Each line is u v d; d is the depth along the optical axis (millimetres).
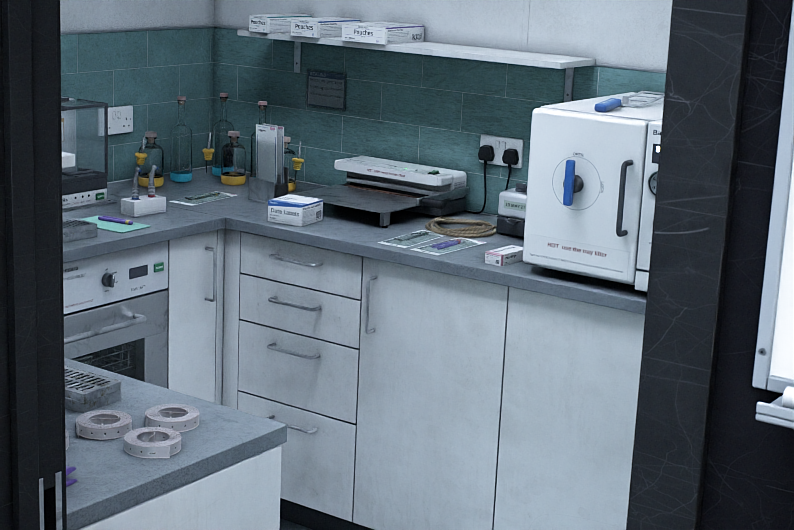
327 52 4497
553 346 3504
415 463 3819
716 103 1064
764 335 1073
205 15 4722
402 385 3800
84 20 4288
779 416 1018
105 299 3732
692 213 1091
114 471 2160
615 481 3466
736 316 1098
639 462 1155
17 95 1620
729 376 1110
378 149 4445
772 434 1097
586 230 3407
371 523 3946
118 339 3798
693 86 1073
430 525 3825
